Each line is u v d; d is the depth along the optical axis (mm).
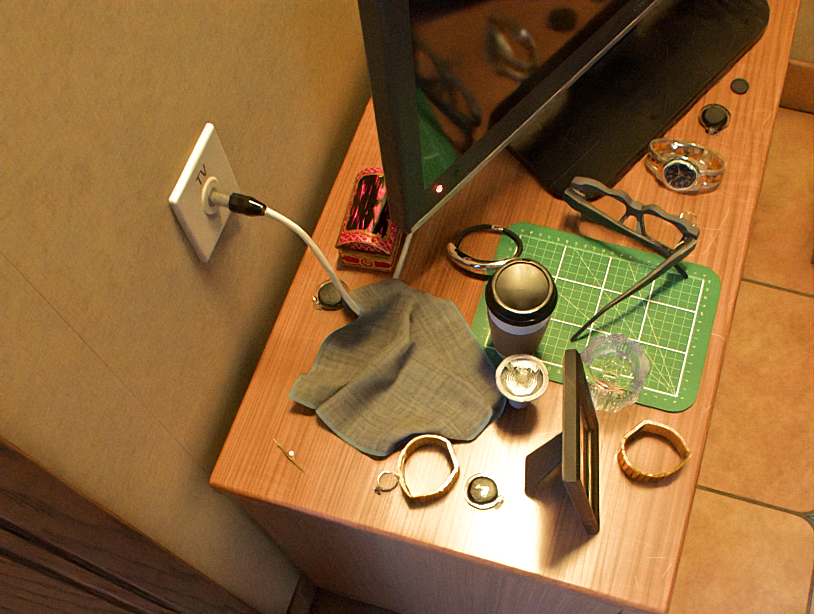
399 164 676
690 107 912
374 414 790
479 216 866
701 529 1396
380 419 787
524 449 779
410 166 686
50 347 521
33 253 482
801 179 1631
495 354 809
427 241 856
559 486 767
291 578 1215
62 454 565
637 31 927
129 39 514
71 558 587
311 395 775
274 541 1086
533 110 795
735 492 1418
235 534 936
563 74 795
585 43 788
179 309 669
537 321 712
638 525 754
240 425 788
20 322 487
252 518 977
